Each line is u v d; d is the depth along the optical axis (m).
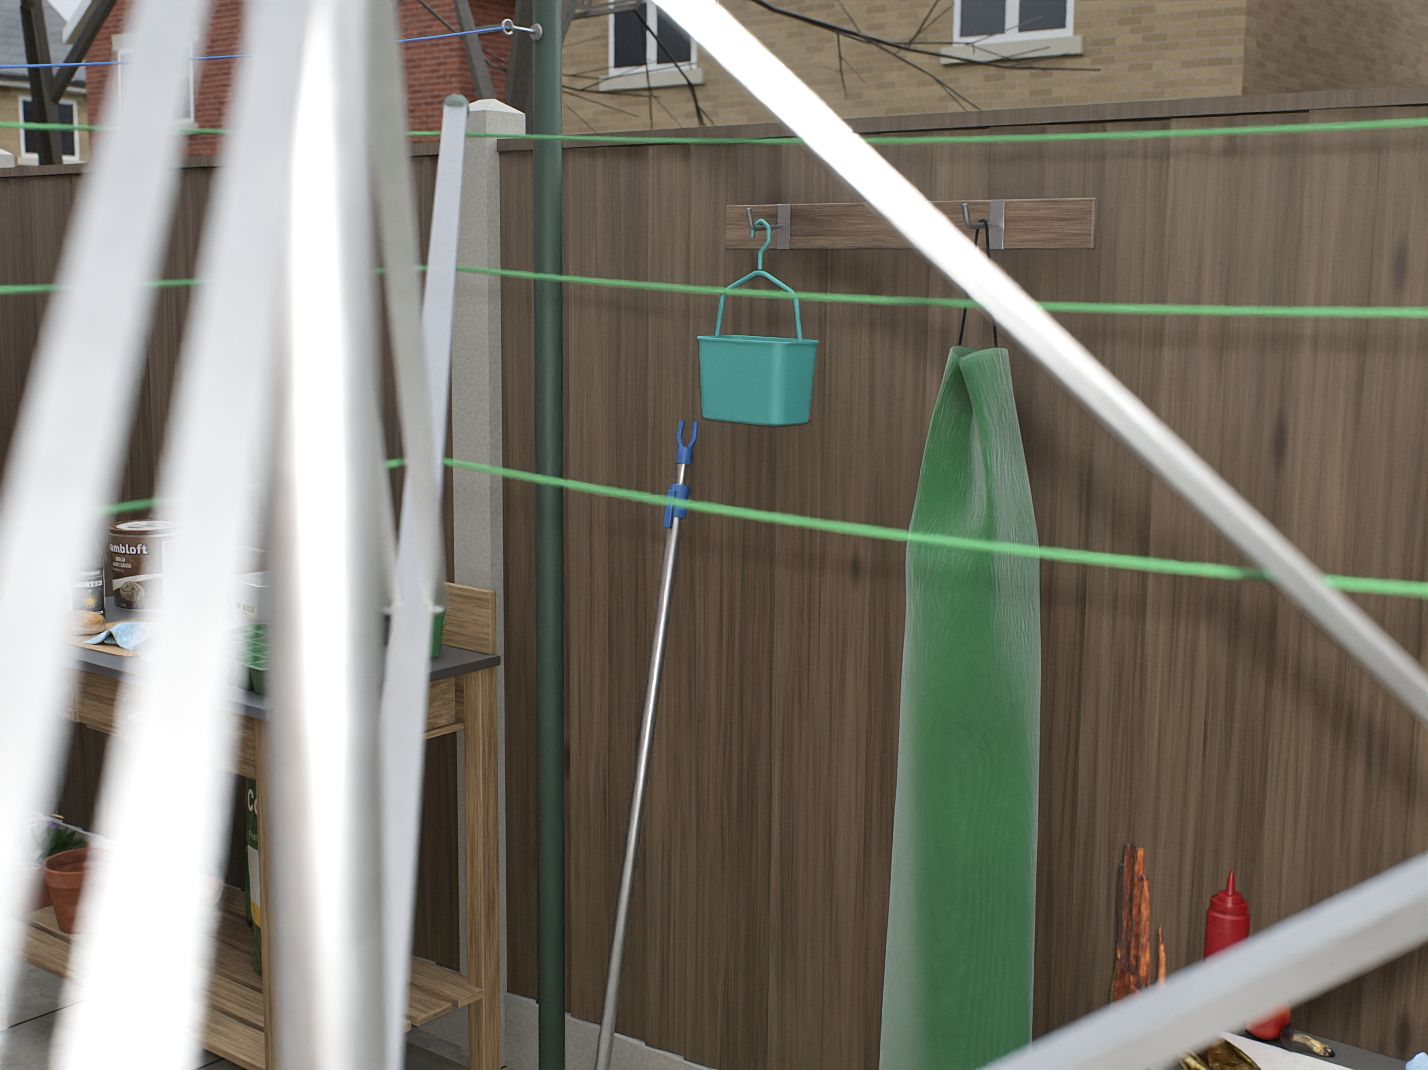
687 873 3.017
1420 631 2.190
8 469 4.320
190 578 0.282
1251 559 2.313
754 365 2.597
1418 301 2.141
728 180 2.798
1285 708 2.302
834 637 2.761
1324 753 2.284
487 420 3.161
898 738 2.711
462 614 3.167
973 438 2.430
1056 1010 2.588
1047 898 2.572
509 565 3.218
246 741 2.803
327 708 0.552
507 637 3.242
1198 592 2.368
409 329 0.796
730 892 2.961
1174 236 2.323
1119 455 2.415
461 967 3.385
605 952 3.185
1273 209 2.240
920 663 2.446
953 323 2.560
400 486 3.385
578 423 3.063
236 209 0.344
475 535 3.217
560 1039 3.061
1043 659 2.526
